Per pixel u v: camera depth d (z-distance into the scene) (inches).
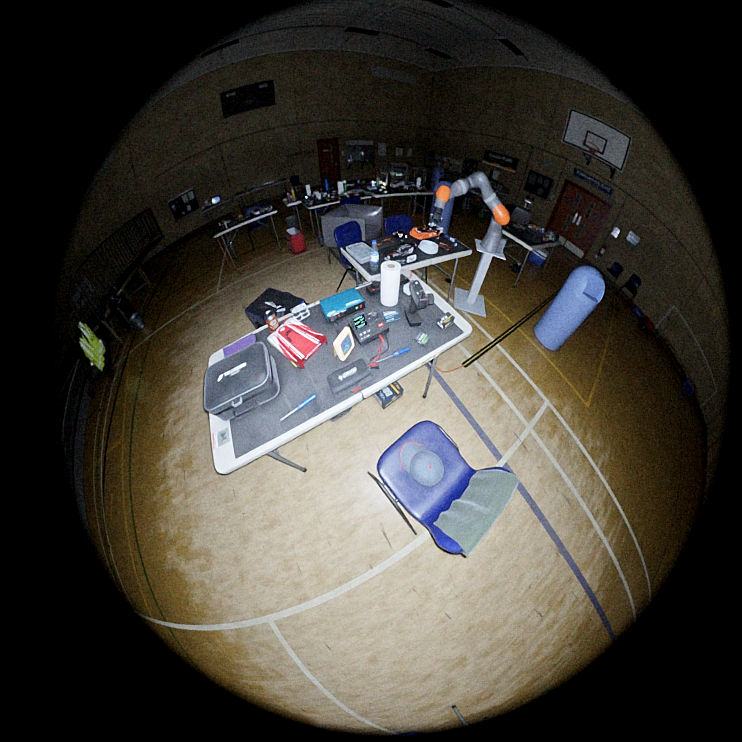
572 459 50.80
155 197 109.94
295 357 30.38
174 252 158.28
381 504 45.97
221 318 82.39
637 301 126.04
